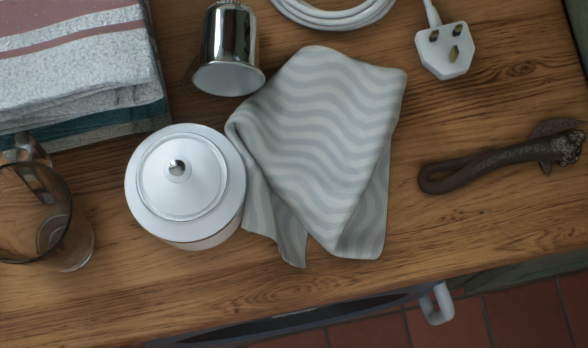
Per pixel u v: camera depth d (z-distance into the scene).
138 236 0.723
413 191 0.731
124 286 0.713
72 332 0.703
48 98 0.645
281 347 1.591
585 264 1.415
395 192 0.731
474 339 1.590
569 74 0.756
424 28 0.769
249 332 1.312
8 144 0.691
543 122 0.735
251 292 0.710
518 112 0.748
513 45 0.764
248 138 0.692
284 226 0.715
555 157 0.724
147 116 0.699
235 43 0.706
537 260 1.084
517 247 0.717
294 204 0.700
